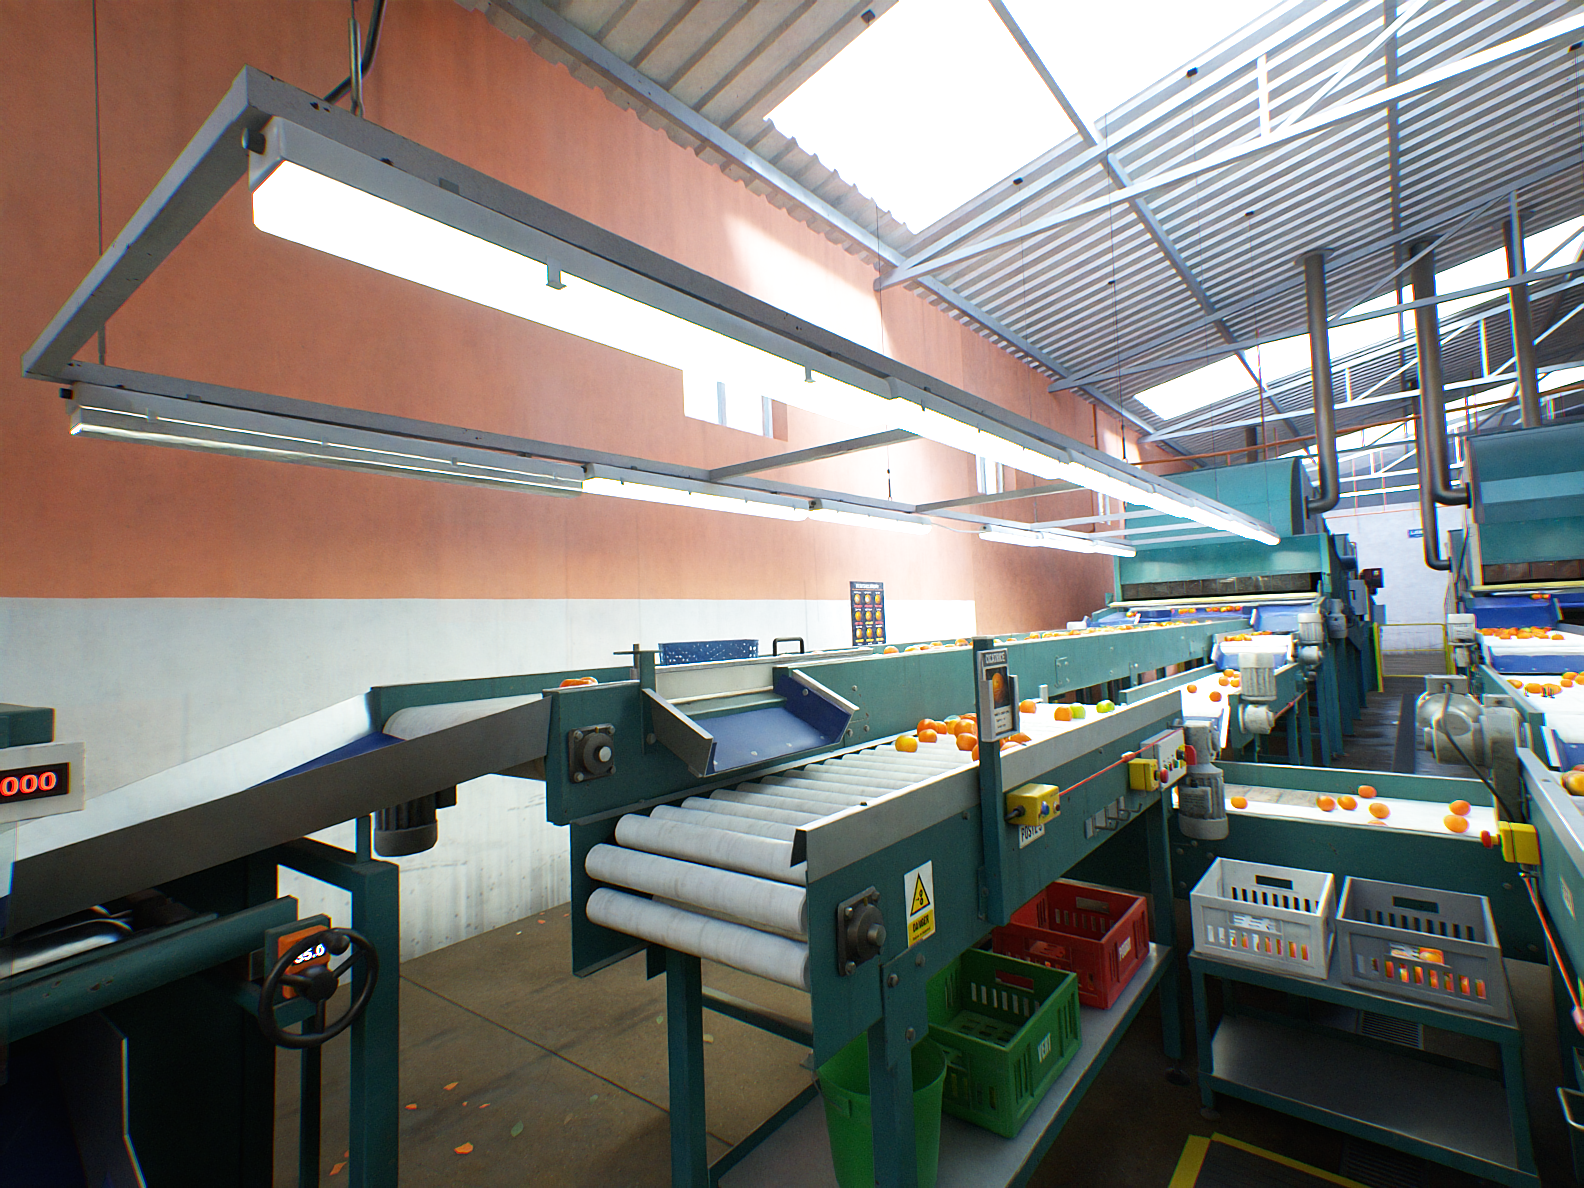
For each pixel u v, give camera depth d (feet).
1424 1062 7.260
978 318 26.563
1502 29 18.813
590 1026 9.193
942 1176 4.643
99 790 8.898
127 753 9.098
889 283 22.600
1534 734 9.430
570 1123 7.416
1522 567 28.987
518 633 13.069
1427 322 28.441
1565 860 4.601
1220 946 7.127
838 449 9.100
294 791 3.746
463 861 12.086
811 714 5.787
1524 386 27.327
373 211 3.022
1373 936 6.435
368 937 3.779
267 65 10.746
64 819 3.955
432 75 12.586
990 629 27.889
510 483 7.999
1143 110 18.804
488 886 12.379
